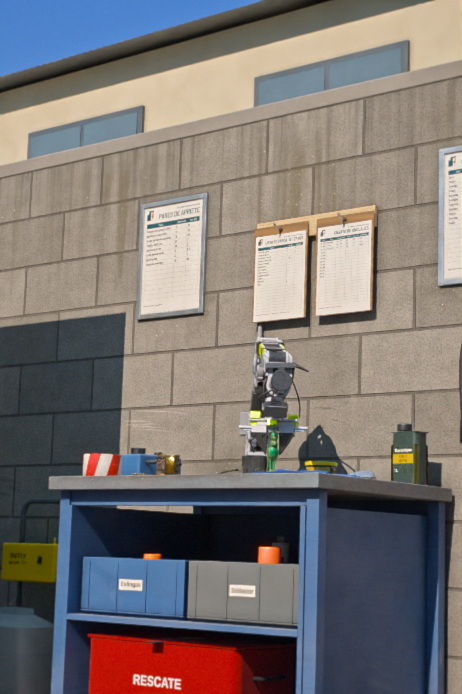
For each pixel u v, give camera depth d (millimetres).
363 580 3683
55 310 5205
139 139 5048
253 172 4674
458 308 4086
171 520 4376
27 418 5218
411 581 3884
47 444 5128
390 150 4325
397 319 4218
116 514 4172
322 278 4384
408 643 3847
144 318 4885
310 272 4457
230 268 4678
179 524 4406
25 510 5070
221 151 4781
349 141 4432
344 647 3587
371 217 4299
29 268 5333
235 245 4678
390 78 4364
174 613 3780
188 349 4747
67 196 5253
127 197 5045
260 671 3711
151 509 4751
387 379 4210
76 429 5041
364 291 4273
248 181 4682
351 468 4247
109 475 4018
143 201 4989
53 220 5284
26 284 5331
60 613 3994
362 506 4138
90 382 5030
